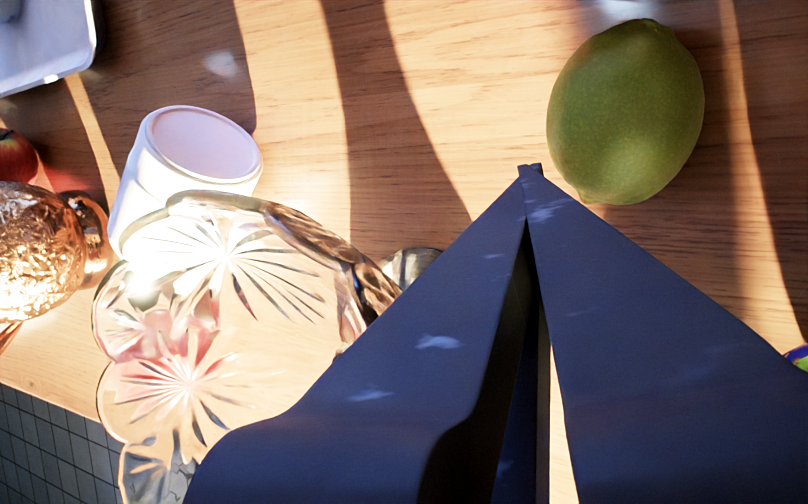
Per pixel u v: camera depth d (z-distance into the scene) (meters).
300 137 0.439
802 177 0.270
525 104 0.338
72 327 0.686
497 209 0.098
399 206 0.399
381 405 0.067
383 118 0.395
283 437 0.058
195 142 0.431
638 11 0.298
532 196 0.099
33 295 0.533
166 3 0.501
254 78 0.456
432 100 0.372
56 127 0.635
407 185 0.393
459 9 0.352
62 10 0.584
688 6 0.285
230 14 0.460
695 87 0.256
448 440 0.056
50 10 0.597
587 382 0.062
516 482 0.087
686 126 0.255
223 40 0.469
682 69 0.253
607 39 0.259
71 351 0.697
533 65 0.332
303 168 0.443
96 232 0.575
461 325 0.076
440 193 0.379
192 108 0.453
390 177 0.399
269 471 0.054
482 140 0.357
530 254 0.094
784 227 0.277
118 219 0.444
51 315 0.711
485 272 0.084
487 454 0.066
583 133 0.257
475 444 0.063
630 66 0.249
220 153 0.435
